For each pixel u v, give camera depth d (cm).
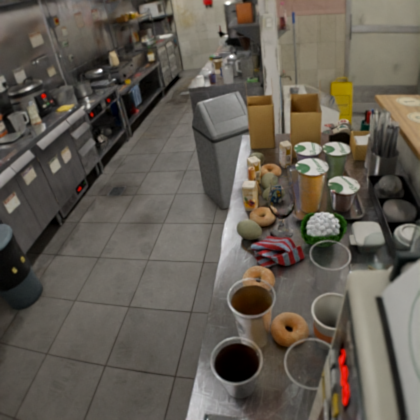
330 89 343.3
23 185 223.6
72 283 215.4
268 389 60.9
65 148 272.8
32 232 232.4
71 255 239.5
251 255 92.3
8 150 229.4
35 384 155.6
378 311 23.3
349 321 25.3
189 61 661.7
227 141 226.8
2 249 175.0
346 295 27.1
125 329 180.4
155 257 226.0
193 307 187.3
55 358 168.4
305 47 332.5
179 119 434.4
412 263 22.9
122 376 156.4
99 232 258.0
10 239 181.8
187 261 218.7
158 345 169.4
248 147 146.1
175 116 446.3
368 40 323.9
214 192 258.7
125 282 210.4
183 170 319.4
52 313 195.5
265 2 204.4
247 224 94.6
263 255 87.1
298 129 125.0
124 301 197.4
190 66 668.0
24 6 292.0
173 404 141.8
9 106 285.9
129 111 443.3
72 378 157.5
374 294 24.7
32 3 302.9
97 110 322.9
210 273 207.2
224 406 59.4
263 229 100.5
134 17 492.8
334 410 27.0
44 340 179.0
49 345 175.9
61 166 267.9
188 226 248.6
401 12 297.9
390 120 115.8
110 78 383.7
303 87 272.5
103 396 148.1
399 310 21.7
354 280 26.3
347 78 329.5
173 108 475.5
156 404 142.6
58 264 233.2
